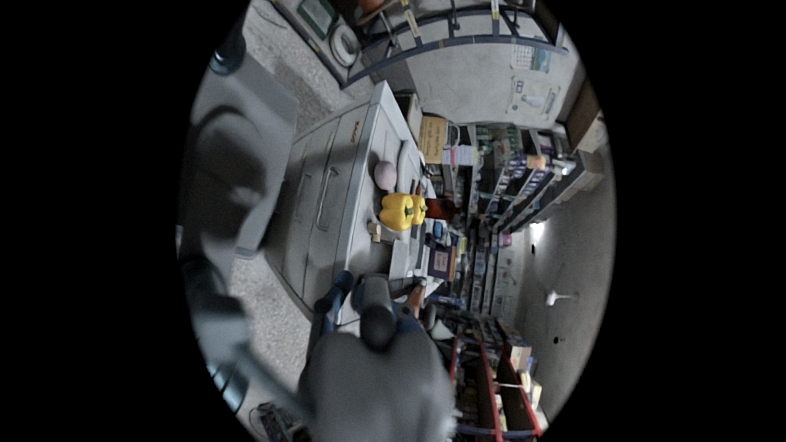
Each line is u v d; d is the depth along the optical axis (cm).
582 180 92.5
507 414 104.4
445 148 154.6
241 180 13.6
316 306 12.1
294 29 56.1
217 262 10.3
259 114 18.9
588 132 50.6
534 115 107.8
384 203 37.7
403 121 48.7
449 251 95.5
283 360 69.8
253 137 14.8
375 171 34.1
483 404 125.7
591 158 72.5
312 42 66.7
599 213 78.0
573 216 149.5
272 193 24.2
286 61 59.8
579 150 83.2
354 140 37.4
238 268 49.9
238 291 48.5
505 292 389.1
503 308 381.4
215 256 10.1
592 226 94.1
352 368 5.0
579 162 89.1
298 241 41.9
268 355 59.9
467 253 472.7
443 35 86.3
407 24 85.1
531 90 88.1
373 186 37.0
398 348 6.2
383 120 38.4
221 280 10.4
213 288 6.2
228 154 11.1
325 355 5.1
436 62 110.7
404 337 6.7
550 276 215.5
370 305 7.9
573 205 150.0
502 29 60.7
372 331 6.6
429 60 110.9
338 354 5.3
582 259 113.6
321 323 10.6
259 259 62.6
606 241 60.1
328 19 69.0
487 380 138.3
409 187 59.1
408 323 12.4
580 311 94.4
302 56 69.0
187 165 6.8
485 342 264.3
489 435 61.5
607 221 60.0
